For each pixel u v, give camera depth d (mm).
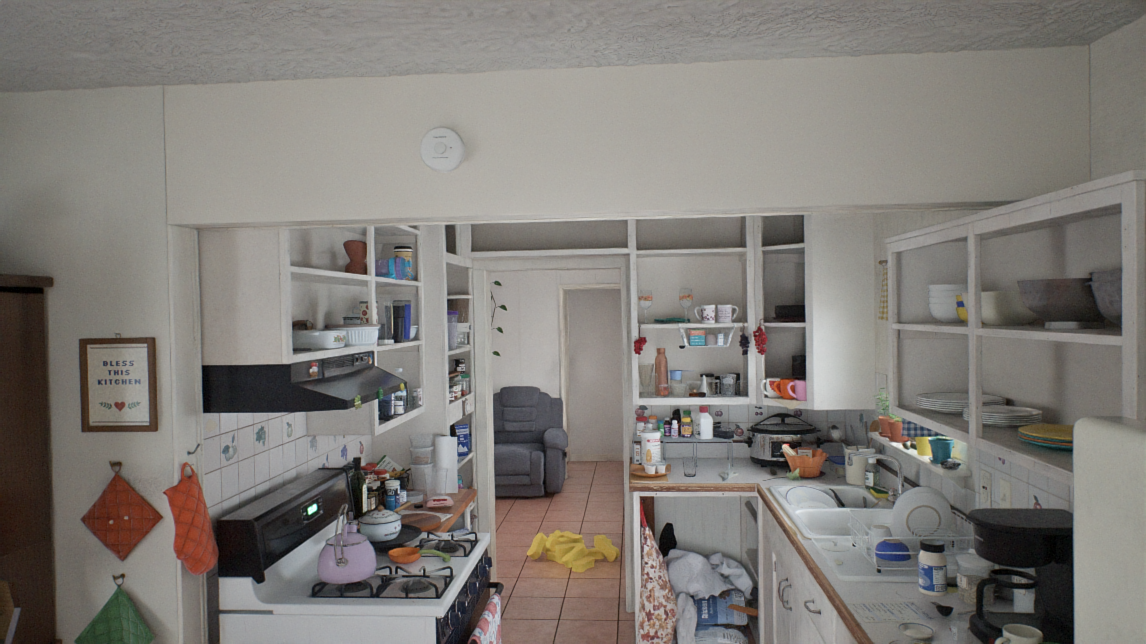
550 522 6458
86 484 2253
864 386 3849
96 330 2241
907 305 2701
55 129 2239
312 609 2304
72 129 2235
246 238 2338
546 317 8082
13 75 2095
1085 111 2015
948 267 2688
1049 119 2023
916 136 2050
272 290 2335
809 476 3863
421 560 2701
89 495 2253
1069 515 1971
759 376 4119
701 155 2095
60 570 2265
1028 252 2334
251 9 1674
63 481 2259
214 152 2203
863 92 2059
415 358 3874
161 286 2223
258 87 2189
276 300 2335
